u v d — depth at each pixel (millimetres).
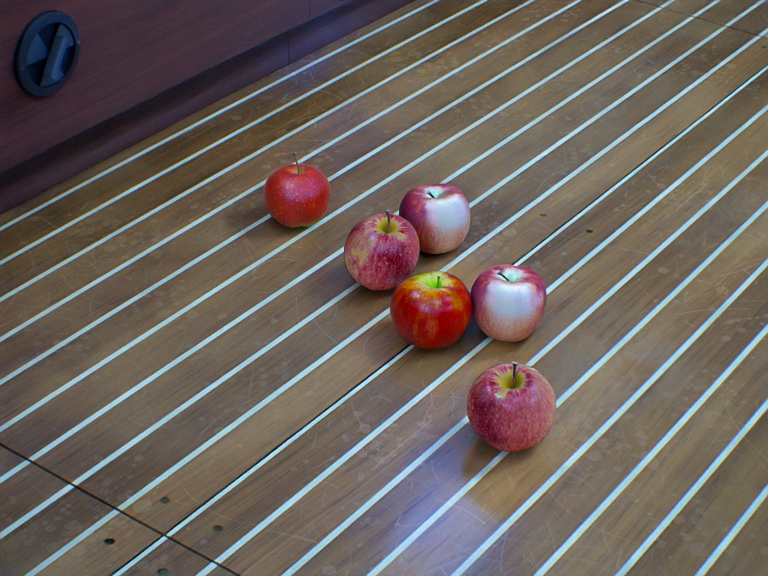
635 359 1561
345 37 2227
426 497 1371
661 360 1561
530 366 1546
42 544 1299
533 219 1796
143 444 1421
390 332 1590
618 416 1479
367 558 1300
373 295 1648
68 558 1285
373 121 1998
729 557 1311
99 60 1769
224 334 1577
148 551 1298
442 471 1402
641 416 1480
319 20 2164
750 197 1859
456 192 1703
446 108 2037
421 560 1300
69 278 1658
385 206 1811
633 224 1793
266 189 1741
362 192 1837
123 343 1558
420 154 1924
